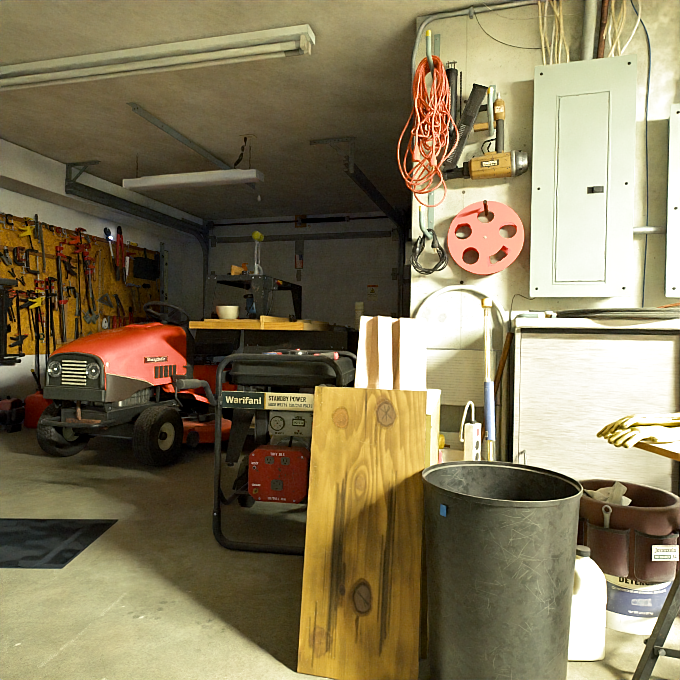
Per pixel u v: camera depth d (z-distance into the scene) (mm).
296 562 1987
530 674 1098
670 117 2100
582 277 2190
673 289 2094
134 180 4388
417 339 1761
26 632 1498
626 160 2145
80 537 2187
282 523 2394
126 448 3872
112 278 5864
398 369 1715
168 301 6864
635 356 1884
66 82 3013
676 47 2180
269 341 3396
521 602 1088
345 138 4015
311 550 1377
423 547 1406
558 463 1957
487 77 2397
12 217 4647
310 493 1401
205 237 6891
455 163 2365
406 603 1306
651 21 2207
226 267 6880
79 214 5411
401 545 1330
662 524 1513
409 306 6243
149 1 2414
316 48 2779
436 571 1191
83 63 2901
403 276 6265
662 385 1859
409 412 1379
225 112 3603
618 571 1513
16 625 1533
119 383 3190
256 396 2072
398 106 3457
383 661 1296
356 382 1616
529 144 2345
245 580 1835
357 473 1383
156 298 6608
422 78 2295
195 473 3218
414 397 1382
